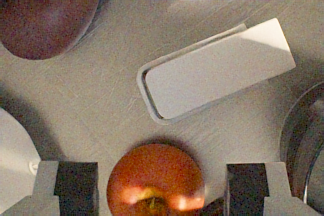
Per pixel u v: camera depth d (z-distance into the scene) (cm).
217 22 63.3
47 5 57.9
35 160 61.0
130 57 63.8
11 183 63.1
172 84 60.3
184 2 63.3
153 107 62.5
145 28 63.6
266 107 63.6
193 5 63.3
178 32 63.5
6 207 64.1
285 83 63.4
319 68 63.2
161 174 58.9
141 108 64.1
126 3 63.5
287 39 63.1
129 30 63.6
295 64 61.5
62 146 64.6
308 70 63.2
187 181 59.3
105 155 64.5
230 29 61.6
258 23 63.1
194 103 60.4
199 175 60.7
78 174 22.6
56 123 64.5
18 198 63.4
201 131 64.0
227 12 63.2
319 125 48.3
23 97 64.4
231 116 63.8
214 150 64.1
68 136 64.5
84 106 64.3
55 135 64.6
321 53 63.1
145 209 59.5
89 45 63.9
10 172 62.7
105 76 64.0
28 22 58.1
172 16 63.4
